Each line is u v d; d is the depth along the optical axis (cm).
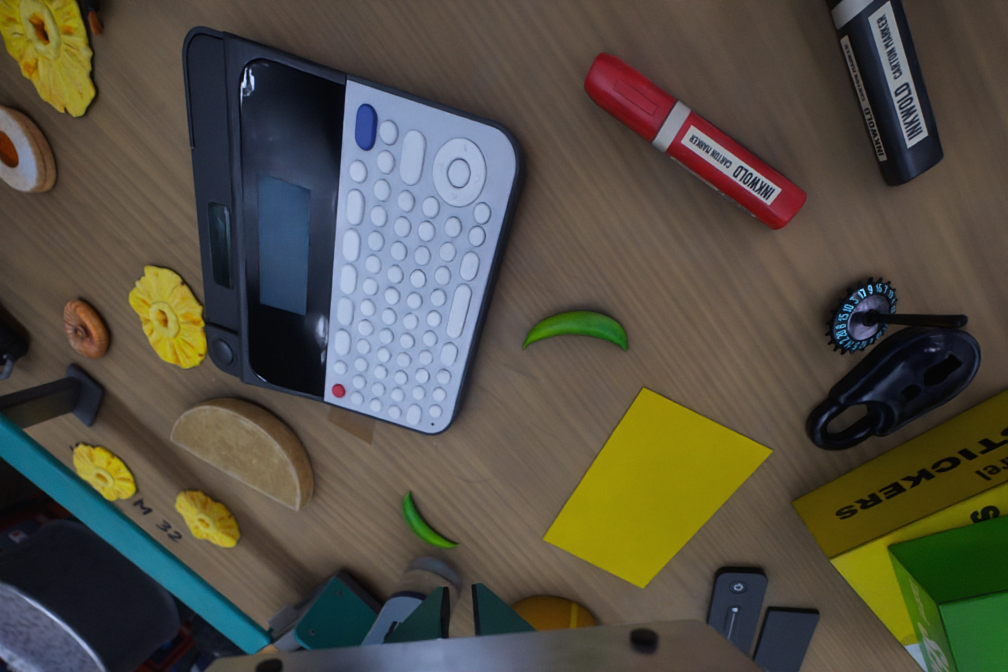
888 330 25.4
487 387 33.6
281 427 39.8
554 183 25.9
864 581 26.5
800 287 25.4
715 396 29.6
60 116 31.5
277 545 50.0
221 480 46.9
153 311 37.2
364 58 25.3
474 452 36.9
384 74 25.4
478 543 41.9
